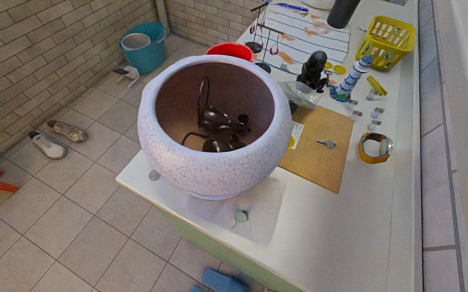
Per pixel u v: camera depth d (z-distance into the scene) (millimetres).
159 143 244
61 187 1224
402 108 502
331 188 392
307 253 334
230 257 627
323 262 329
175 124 394
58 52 1358
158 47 1727
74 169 1289
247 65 314
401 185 383
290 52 625
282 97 286
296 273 318
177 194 374
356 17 771
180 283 1007
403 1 941
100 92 1648
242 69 356
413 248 301
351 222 365
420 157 392
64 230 1103
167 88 355
